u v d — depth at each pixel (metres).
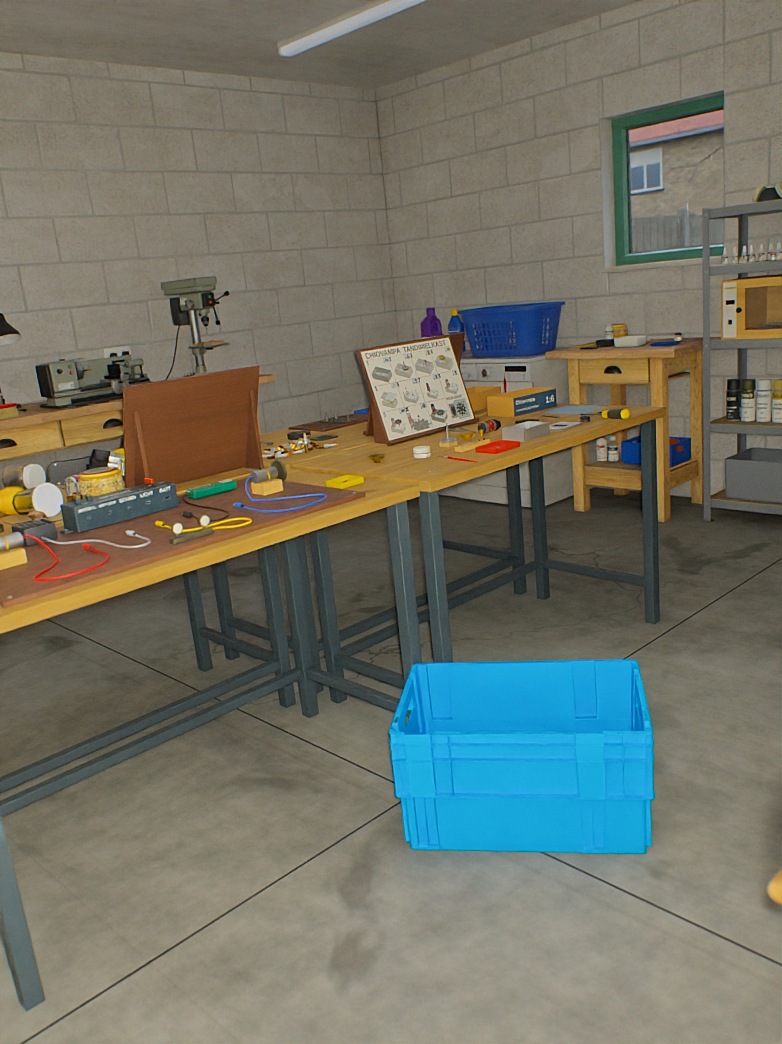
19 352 4.481
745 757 2.369
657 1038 1.542
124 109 4.702
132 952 1.877
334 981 1.743
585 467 4.825
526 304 5.201
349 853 2.133
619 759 1.958
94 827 2.349
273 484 2.298
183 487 2.552
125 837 2.290
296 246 5.577
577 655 3.094
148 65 4.738
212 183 5.116
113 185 4.711
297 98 5.447
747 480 4.320
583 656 3.081
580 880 1.959
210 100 5.043
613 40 4.617
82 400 4.373
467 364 5.090
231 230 5.240
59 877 2.154
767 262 3.959
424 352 3.061
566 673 2.315
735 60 4.215
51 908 2.043
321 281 5.748
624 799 1.972
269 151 5.355
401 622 2.381
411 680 2.296
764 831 2.061
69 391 4.202
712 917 1.810
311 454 2.871
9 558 1.850
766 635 3.101
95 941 1.921
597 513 4.834
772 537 4.141
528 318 4.824
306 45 4.421
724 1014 1.577
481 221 5.513
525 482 5.007
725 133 4.333
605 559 4.069
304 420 5.792
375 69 5.324
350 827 2.236
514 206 5.309
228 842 2.225
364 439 3.054
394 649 3.301
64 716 3.022
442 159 5.608
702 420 4.694
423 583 3.992
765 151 4.222
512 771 2.018
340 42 4.669
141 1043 1.641
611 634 3.240
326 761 2.562
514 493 3.613
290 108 5.421
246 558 4.655
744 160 4.301
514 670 2.338
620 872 1.971
